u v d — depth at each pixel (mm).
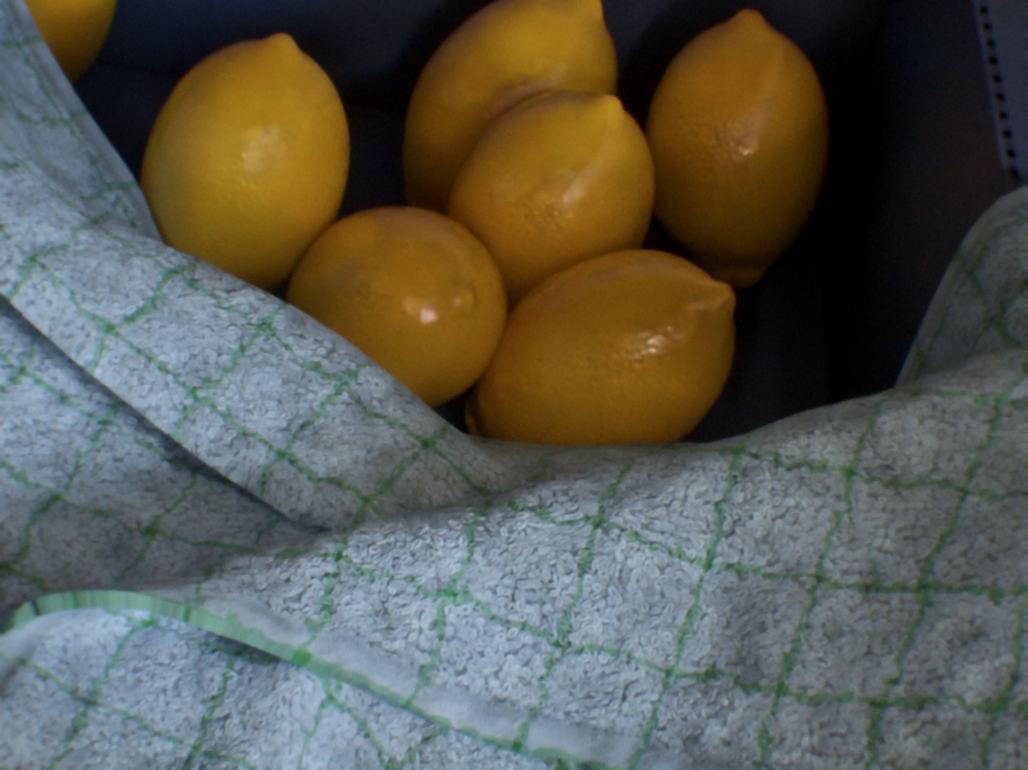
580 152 648
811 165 701
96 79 764
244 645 503
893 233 681
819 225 770
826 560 495
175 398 544
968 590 474
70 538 531
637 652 498
